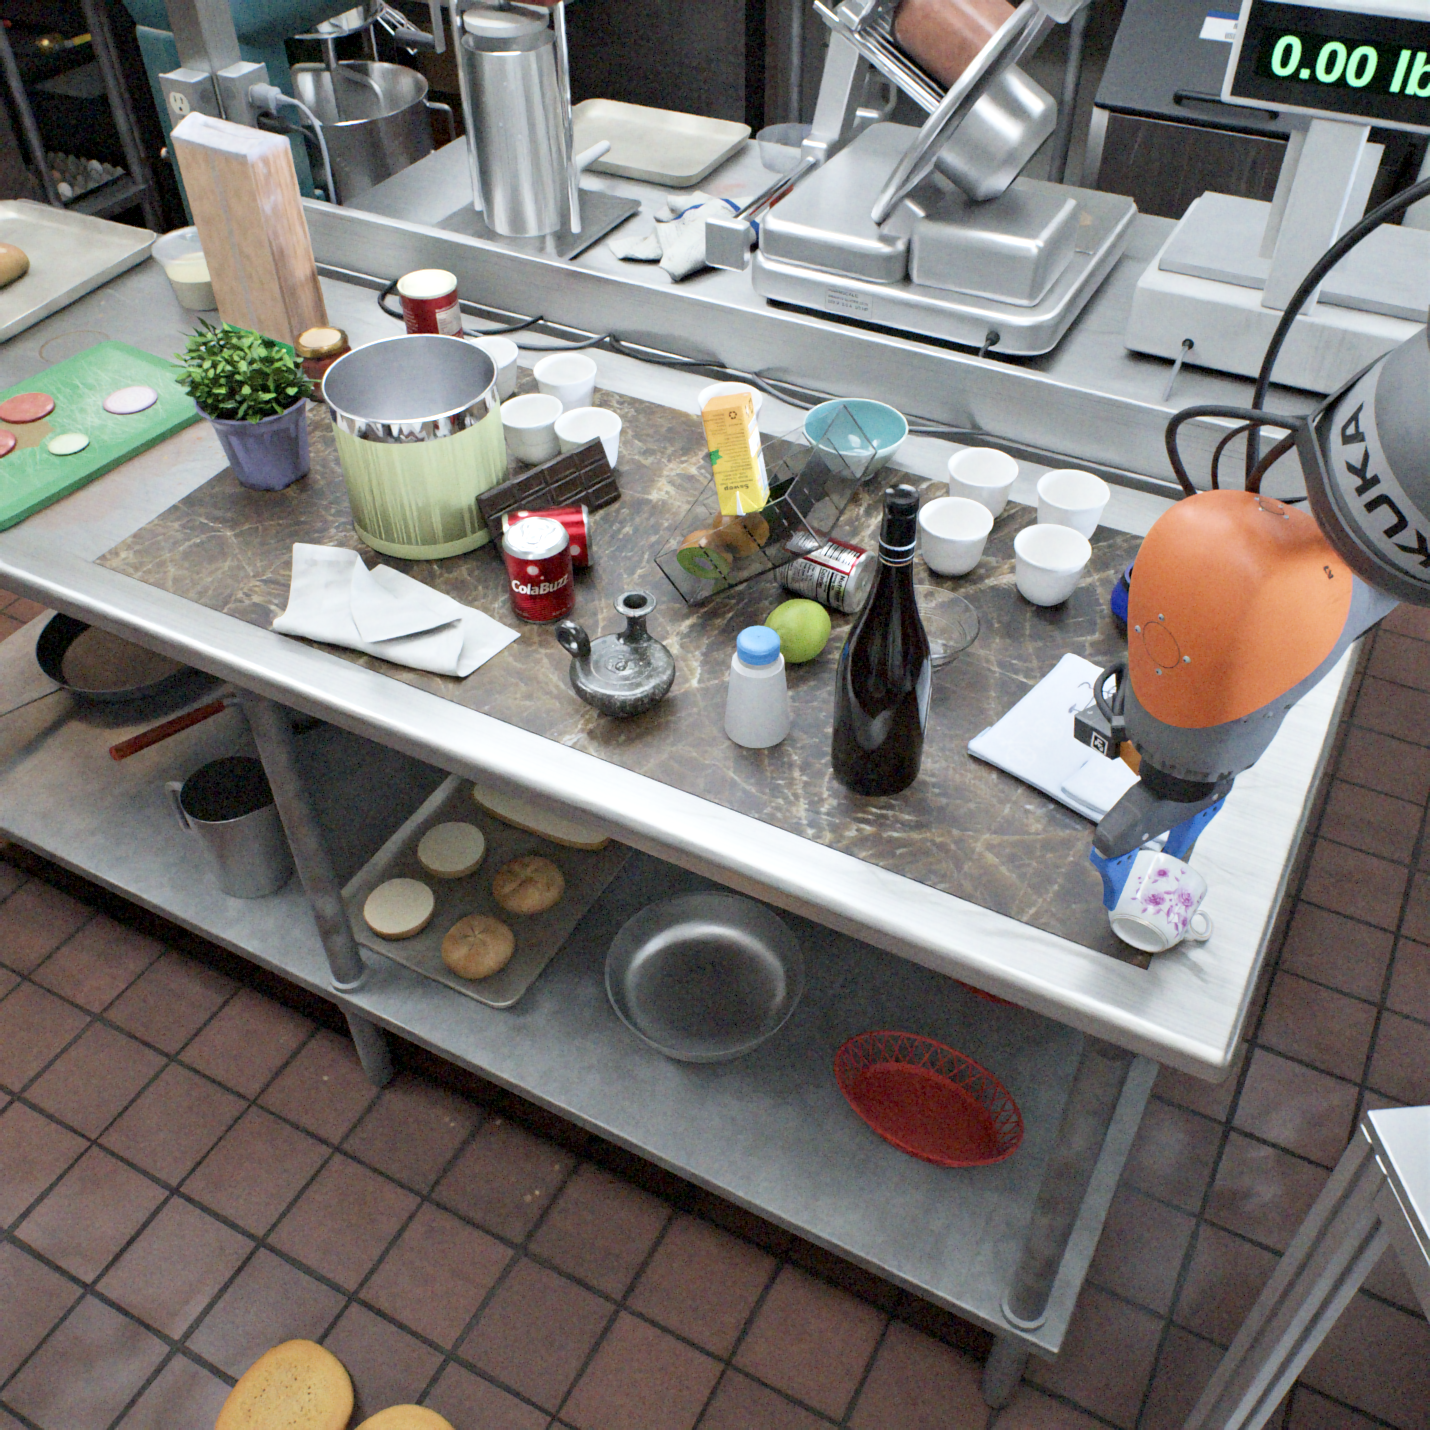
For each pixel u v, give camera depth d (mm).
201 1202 1927
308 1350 1756
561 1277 1841
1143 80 2976
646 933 1886
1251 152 2949
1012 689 1335
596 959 1912
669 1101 1749
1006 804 1225
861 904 1147
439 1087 2054
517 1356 1767
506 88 1911
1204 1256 1849
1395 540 693
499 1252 1868
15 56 3607
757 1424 1703
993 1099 1708
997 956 1106
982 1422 1700
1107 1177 1665
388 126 2398
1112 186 3133
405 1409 1673
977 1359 1756
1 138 3534
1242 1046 2085
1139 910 1069
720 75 4299
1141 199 3119
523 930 1948
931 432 1664
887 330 1865
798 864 1179
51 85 4336
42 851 2089
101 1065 2091
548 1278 1840
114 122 4204
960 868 1172
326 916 1771
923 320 1786
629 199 2152
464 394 1548
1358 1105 2010
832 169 1943
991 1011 1840
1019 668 1357
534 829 2060
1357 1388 1723
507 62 1888
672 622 1417
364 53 4761
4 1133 2009
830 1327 1788
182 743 2239
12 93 3583
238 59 1945
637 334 1831
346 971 1853
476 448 1440
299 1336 1789
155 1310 1817
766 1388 1734
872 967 1895
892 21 1881
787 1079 1770
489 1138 1992
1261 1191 1915
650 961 1885
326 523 1554
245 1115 2025
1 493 1586
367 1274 1848
